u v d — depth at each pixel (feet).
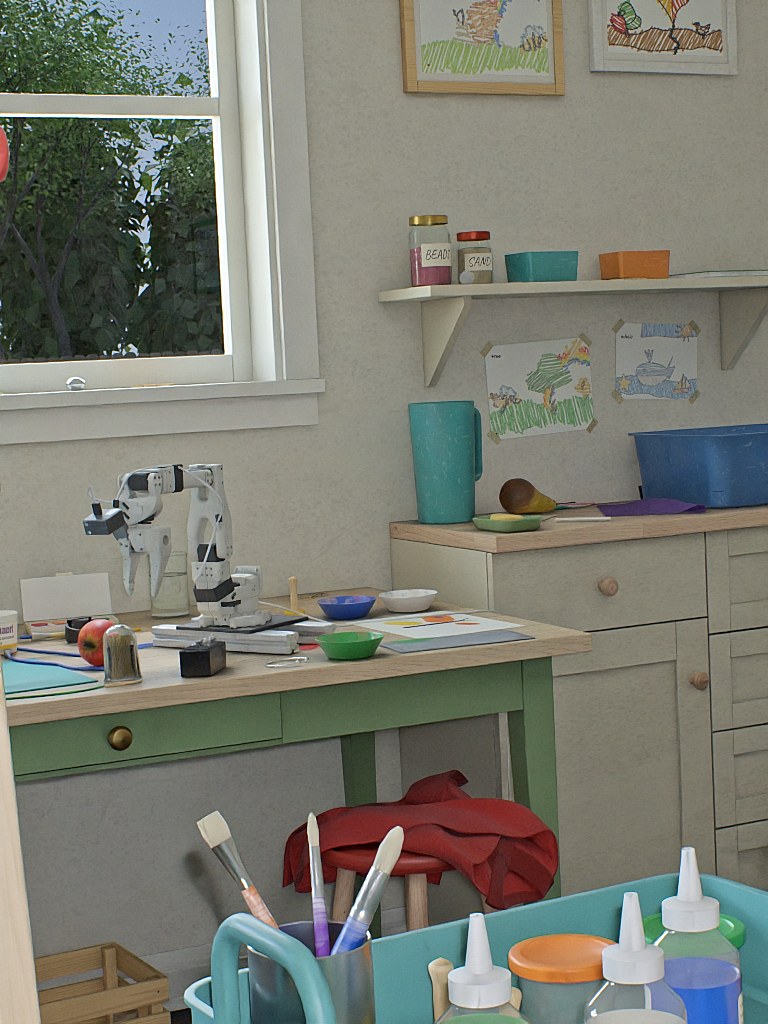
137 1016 10.138
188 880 11.269
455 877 11.273
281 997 3.570
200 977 11.294
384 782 11.815
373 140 11.541
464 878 11.166
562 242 12.173
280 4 11.171
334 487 11.552
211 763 11.293
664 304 12.546
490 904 8.663
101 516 8.575
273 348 11.331
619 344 12.401
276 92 11.190
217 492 9.142
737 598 11.352
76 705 8.177
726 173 12.710
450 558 11.001
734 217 12.759
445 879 11.397
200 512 9.191
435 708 9.134
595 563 10.861
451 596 11.028
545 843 9.023
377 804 9.677
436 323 11.566
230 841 3.718
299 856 9.496
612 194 12.321
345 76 11.435
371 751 11.407
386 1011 4.028
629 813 11.091
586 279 12.268
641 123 12.390
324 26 11.356
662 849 11.210
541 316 12.134
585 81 12.184
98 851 11.009
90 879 10.997
